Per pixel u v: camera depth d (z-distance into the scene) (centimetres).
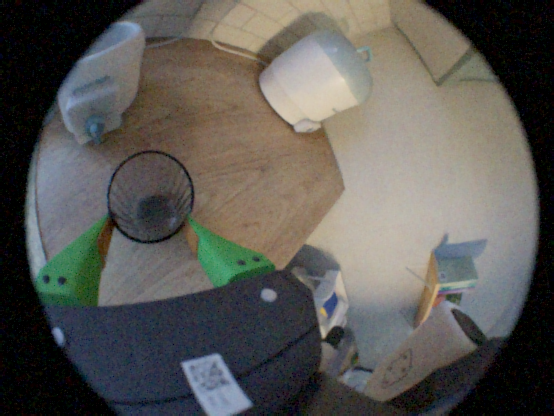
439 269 42.9
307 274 108.5
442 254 47.0
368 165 56.0
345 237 80.5
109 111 5.9
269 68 26.4
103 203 9.2
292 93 27.2
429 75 20.1
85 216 7.1
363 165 57.3
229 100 23.6
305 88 25.3
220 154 22.0
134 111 11.0
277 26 20.2
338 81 21.8
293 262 121.4
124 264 10.6
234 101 24.5
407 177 47.5
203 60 18.3
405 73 26.3
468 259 33.1
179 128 16.8
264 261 7.7
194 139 18.7
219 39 19.4
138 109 11.4
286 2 10.6
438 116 27.4
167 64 12.8
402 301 73.0
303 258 111.3
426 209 46.9
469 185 28.6
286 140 35.5
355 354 116.0
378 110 41.9
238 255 7.4
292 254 32.0
